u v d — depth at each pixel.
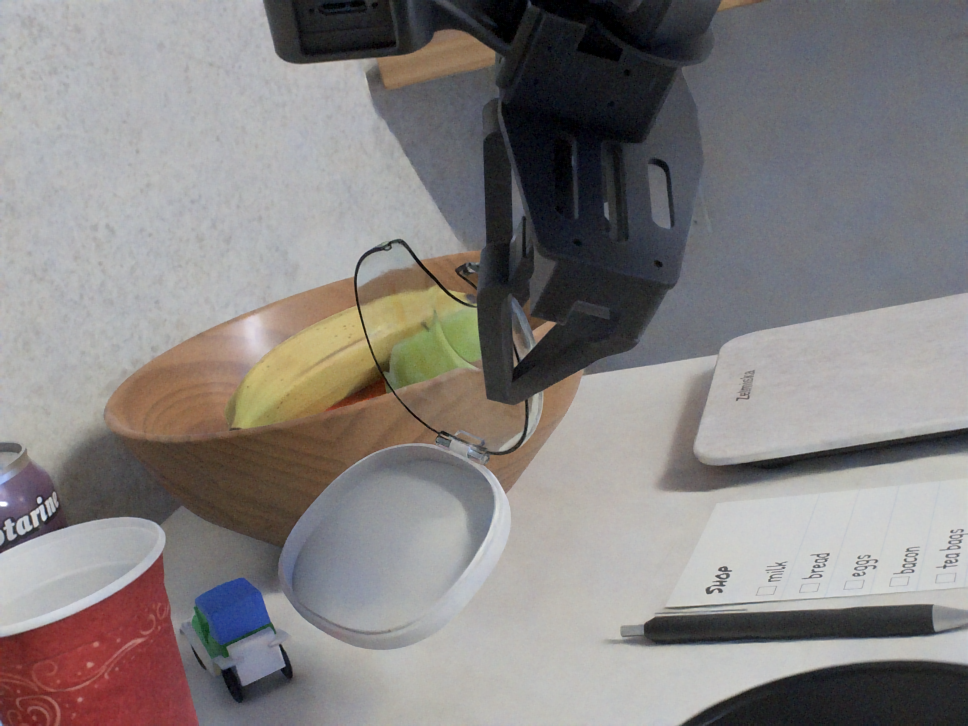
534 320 0.860
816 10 1.604
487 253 0.505
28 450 0.836
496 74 0.483
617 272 0.452
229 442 0.696
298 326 0.909
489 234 0.574
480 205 1.507
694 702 0.567
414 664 0.653
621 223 0.491
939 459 0.702
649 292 0.457
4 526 0.651
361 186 1.267
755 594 0.629
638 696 0.581
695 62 0.473
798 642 0.587
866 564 0.628
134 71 0.986
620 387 0.906
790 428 0.733
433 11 0.464
